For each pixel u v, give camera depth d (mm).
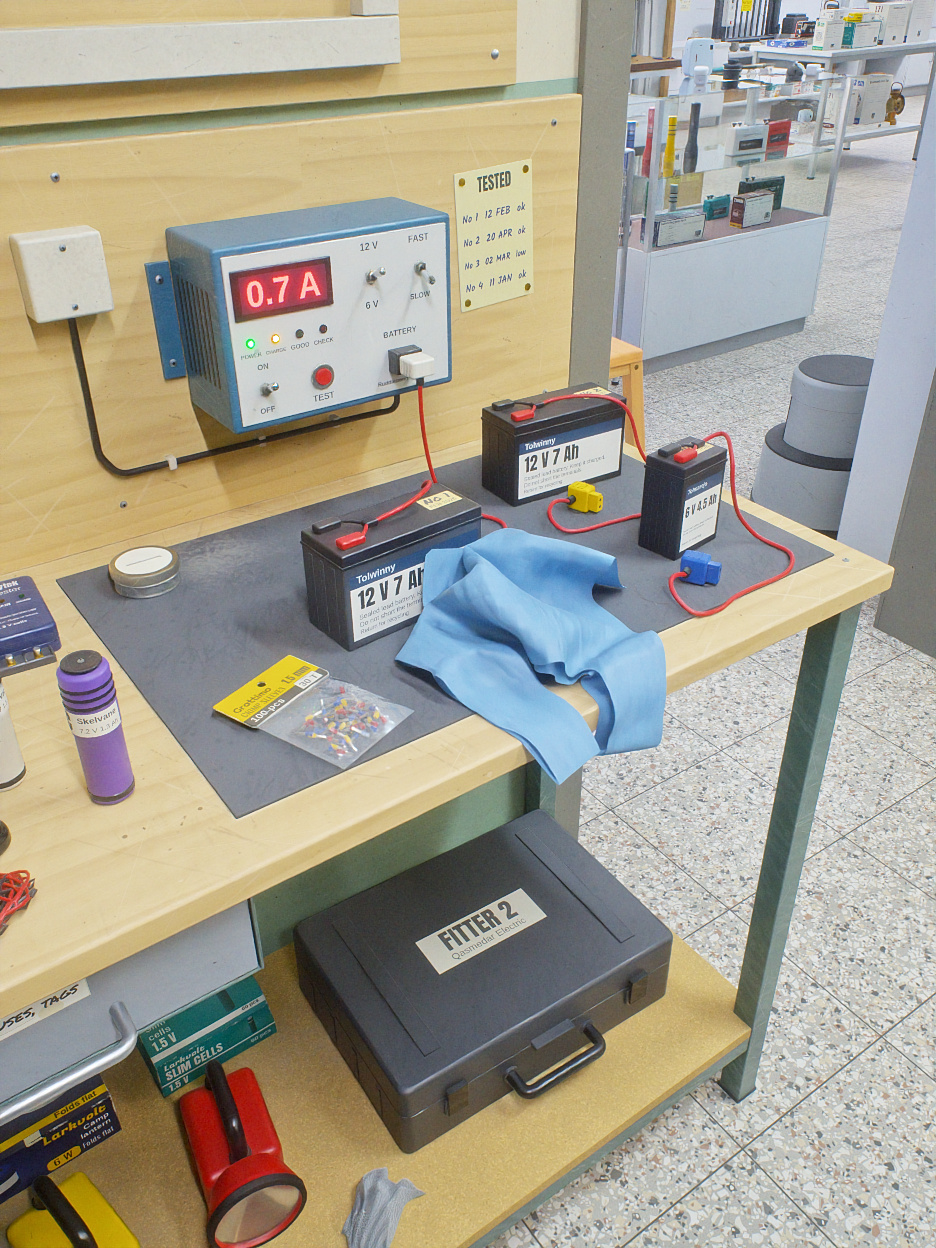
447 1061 1235
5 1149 1205
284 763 791
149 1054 1315
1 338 942
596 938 1385
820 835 1938
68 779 782
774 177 4226
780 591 1003
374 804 757
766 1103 1494
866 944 1728
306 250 953
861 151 8202
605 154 1246
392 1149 1272
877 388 2478
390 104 1077
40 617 919
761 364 4113
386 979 1329
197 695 864
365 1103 1322
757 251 4056
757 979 1364
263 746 808
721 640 933
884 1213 1367
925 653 2429
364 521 906
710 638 936
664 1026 1413
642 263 3764
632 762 2113
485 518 1129
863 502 2611
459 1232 1191
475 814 1677
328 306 990
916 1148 1439
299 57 965
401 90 1061
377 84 1044
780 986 1659
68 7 866
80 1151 1266
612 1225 1354
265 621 958
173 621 959
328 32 970
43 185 908
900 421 2456
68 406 1002
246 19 948
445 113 1097
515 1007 1296
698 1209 1371
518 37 1128
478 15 1075
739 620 960
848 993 1648
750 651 951
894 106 7641
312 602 937
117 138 929
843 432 2777
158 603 985
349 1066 1357
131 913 673
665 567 1037
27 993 639
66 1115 1238
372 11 985
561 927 1401
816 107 9192
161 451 1076
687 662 905
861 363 2862
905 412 2438
